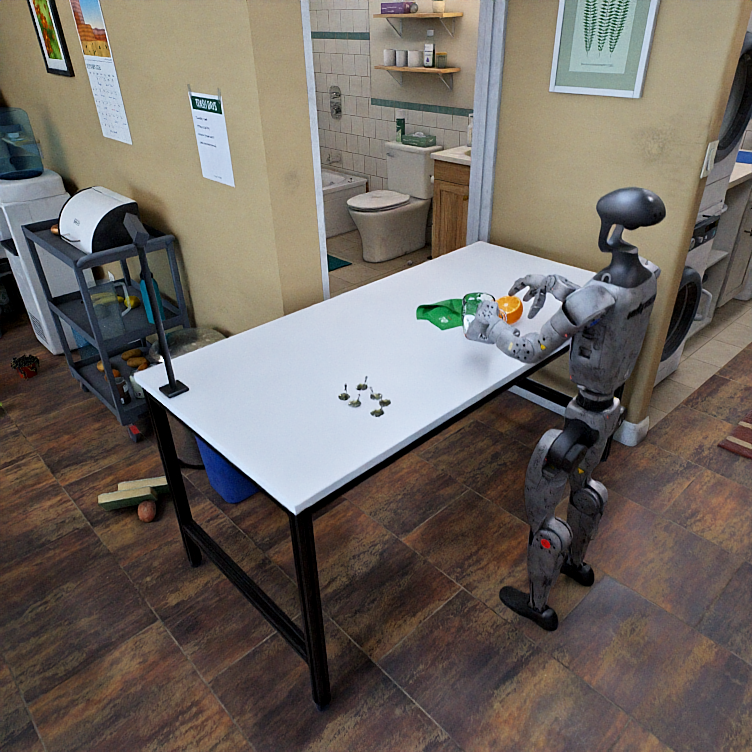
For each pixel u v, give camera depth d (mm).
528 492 1705
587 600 1995
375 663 1820
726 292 3601
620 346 1420
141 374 1750
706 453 2626
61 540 2276
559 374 2829
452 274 2351
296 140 1932
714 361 3287
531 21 2310
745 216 3342
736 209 3343
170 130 2267
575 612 1957
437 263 2455
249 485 2424
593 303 1336
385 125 4881
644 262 1499
